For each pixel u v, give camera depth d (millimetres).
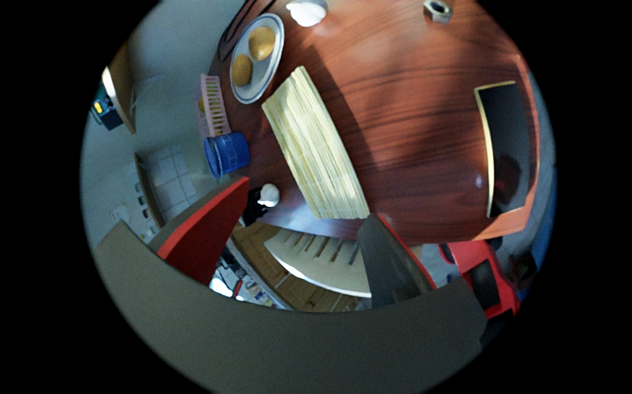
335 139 170
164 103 322
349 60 123
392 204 167
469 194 99
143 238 373
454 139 95
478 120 69
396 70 102
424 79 89
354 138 165
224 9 119
